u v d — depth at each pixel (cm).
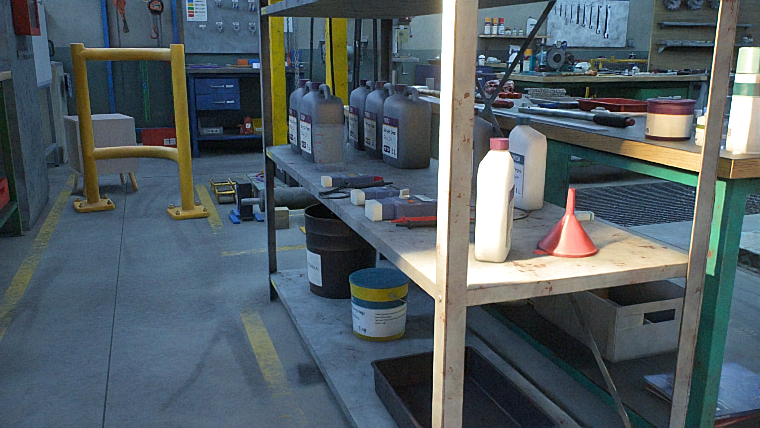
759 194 504.1
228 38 692.3
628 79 512.6
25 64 411.4
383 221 154.4
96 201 442.3
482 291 111.9
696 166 130.7
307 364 226.9
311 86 237.6
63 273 316.3
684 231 397.7
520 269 121.4
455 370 113.2
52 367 223.5
